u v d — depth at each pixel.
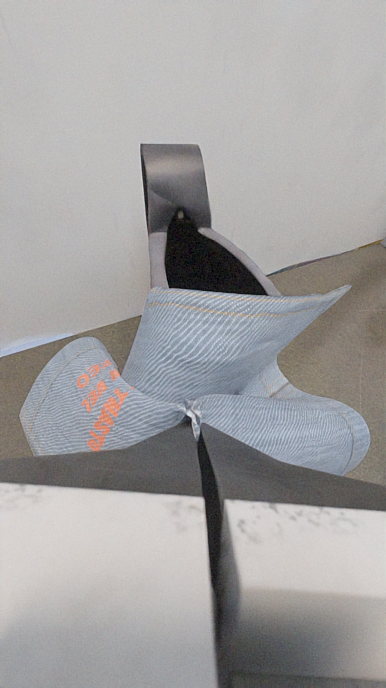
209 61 0.140
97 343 0.159
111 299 0.246
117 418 0.101
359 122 0.218
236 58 0.144
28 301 0.211
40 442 0.132
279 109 0.174
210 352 0.089
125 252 0.212
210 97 0.154
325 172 0.246
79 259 0.195
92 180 0.157
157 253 0.121
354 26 0.155
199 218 0.130
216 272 0.148
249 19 0.133
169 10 0.119
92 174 0.155
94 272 0.211
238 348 0.091
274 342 0.107
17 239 0.166
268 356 0.115
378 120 0.227
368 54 0.174
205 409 0.096
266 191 0.226
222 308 0.086
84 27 0.110
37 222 0.162
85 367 0.130
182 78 0.141
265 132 0.183
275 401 0.135
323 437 0.134
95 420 0.107
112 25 0.114
